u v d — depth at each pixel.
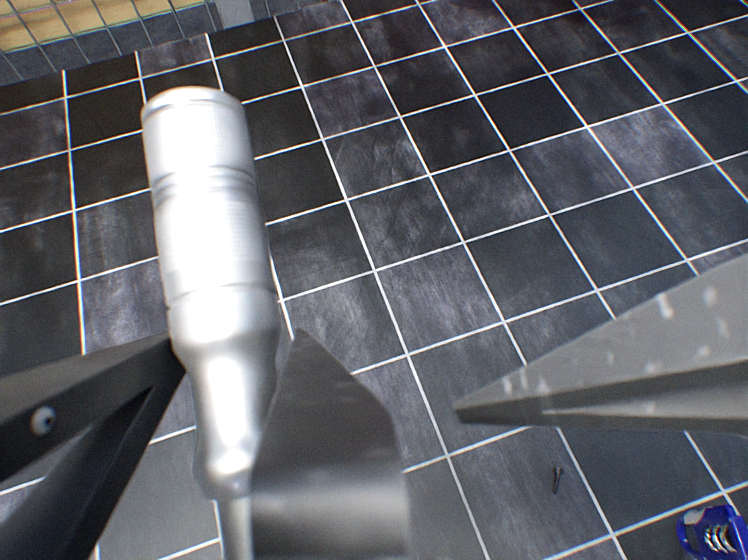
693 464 0.406
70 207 0.563
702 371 0.094
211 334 0.127
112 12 0.853
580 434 0.421
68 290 0.513
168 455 0.432
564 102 0.594
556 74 0.616
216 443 0.125
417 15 0.682
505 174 0.550
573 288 0.483
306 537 0.067
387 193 0.548
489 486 0.406
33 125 0.626
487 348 0.460
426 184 0.550
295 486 0.068
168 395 0.136
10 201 0.571
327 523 0.067
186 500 0.414
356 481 0.069
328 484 0.068
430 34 0.663
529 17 0.668
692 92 0.590
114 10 0.852
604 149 0.559
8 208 0.567
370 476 0.069
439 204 0.537
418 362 0.458
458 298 0.485
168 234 0.134
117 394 0.115
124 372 0.117
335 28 0.680
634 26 0.648
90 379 0.105
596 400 0.109
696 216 0.512
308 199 0.550
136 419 0.122
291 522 0.067
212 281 0.129
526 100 0.599
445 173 0.556
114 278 0.517
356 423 0.082
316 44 0.667
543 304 0.477
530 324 0.469
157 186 0.138
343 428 0.081
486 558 0.383
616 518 0.391
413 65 0.638
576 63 0.623
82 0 0.826
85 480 0.111
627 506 0.395
